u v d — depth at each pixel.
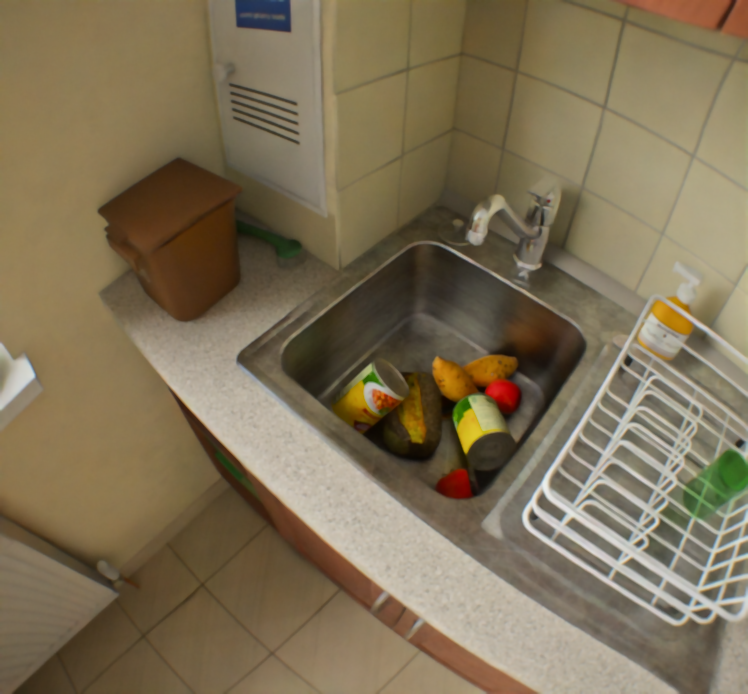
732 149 0.480
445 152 0.837
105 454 0.962
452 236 0.839
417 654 1.171
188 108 0.696
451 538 0.523
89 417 0.872
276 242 0.776
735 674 0.394
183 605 1.214
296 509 0.549
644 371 0.682
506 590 0.486
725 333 0.654
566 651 0.431
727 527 0.513
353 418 0.747
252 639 1.173
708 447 0.598
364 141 0.648
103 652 1.058
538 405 0.840
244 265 0.795
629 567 0.496
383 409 0.741
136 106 0.610
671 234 0.641
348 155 0.640
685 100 0.490
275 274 0.783
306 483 0.565
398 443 0.748
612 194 0.680
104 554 1.111
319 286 0.767
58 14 0.426
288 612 1.240
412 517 0.542
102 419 0.909
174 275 0.624
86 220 0.655
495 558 0.508
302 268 0.792
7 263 0.552
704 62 0.438
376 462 0.583
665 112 0.525
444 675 1.125
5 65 0.415
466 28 0.651
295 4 0.475
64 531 0.928
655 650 0.414
